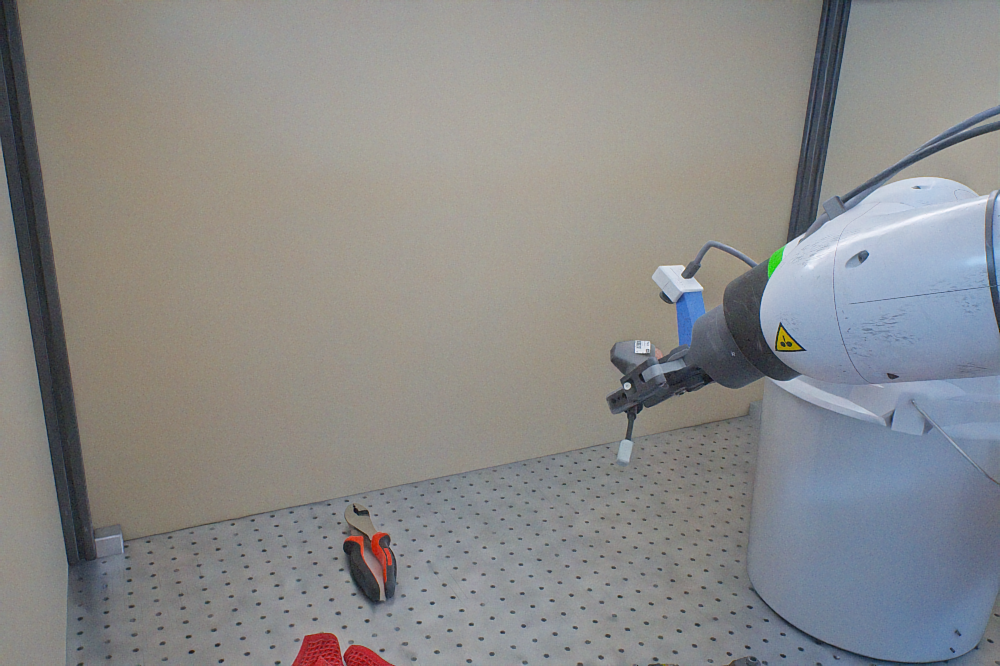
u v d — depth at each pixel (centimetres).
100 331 90.7
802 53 123.6
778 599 89.2
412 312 107.4
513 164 107.4
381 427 110.5
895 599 80.4
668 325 128.2
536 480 117.5
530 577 95.7
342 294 102.2
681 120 117.4
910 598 80.1
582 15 105.3
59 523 90.1
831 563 82.5
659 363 75.8
